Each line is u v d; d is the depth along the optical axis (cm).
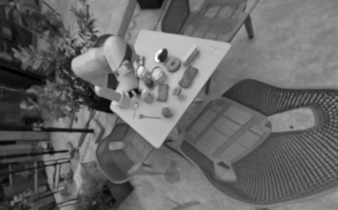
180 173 134.8
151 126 74.2
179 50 59.0
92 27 110.8
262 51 84.4
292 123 77.9
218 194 110.8
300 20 72.0
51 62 106.9
